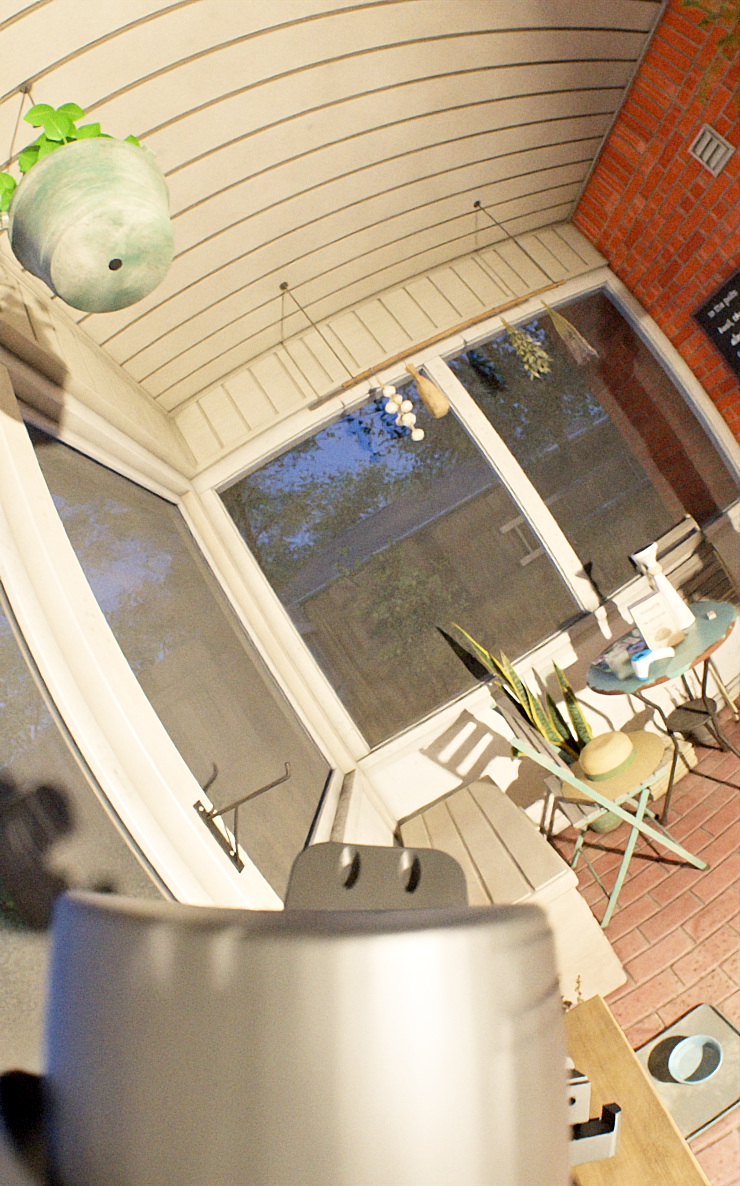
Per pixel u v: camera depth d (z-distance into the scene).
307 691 1.836
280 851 0.999
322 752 1.763
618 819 1.632
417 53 0.762
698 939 0.911
